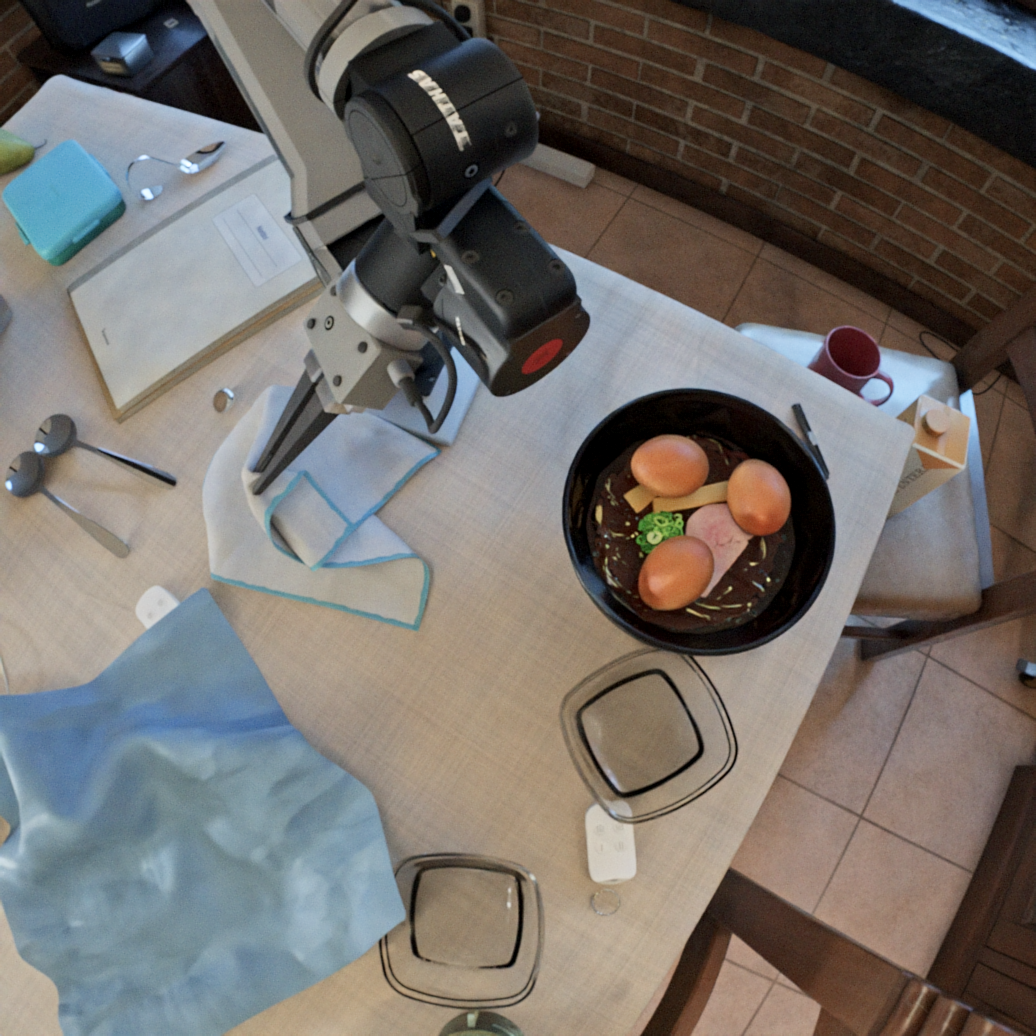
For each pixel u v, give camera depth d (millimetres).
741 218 1520
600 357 572
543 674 490
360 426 527
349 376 331
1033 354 771
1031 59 763
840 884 1101
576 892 441
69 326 596
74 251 620
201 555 520
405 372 327
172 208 640
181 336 564
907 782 1156
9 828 445
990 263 1216
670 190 1563
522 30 1339
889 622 1255
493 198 269
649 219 1563
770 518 432
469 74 216
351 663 494
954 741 1176
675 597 420
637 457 448
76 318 587
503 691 487
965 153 1047
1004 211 1092
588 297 589
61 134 698
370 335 322
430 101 213
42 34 1275
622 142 1518
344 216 407
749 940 481
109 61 1138
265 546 520
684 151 1445
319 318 348
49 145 693
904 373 910
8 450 554
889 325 1472
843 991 347
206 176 654
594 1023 408
